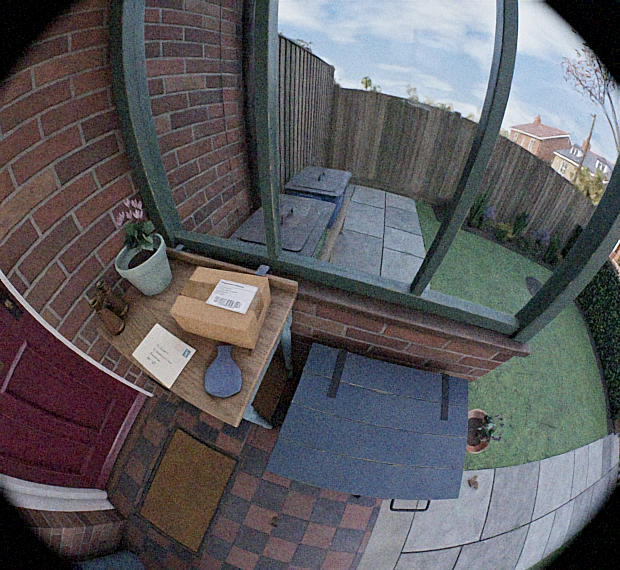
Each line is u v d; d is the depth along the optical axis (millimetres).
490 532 348
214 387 384
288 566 419
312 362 634
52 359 403
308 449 459
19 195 143
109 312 417
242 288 470
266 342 482
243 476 776
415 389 570
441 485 354
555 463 476
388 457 437
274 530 579
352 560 442
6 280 192
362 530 577
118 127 351
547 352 1191
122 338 446
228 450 864
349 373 612
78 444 444
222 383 391
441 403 536
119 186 450
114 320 430
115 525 300
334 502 702
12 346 218
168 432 869
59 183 251
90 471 448
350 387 582
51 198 243
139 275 459
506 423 872
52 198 246
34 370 308
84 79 154
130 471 638
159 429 868
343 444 469
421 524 552
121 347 428
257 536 544
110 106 285
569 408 743
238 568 373
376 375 606
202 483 714
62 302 341
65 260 335
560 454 506
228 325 406
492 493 560
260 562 424
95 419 593
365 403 548
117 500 467
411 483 376
